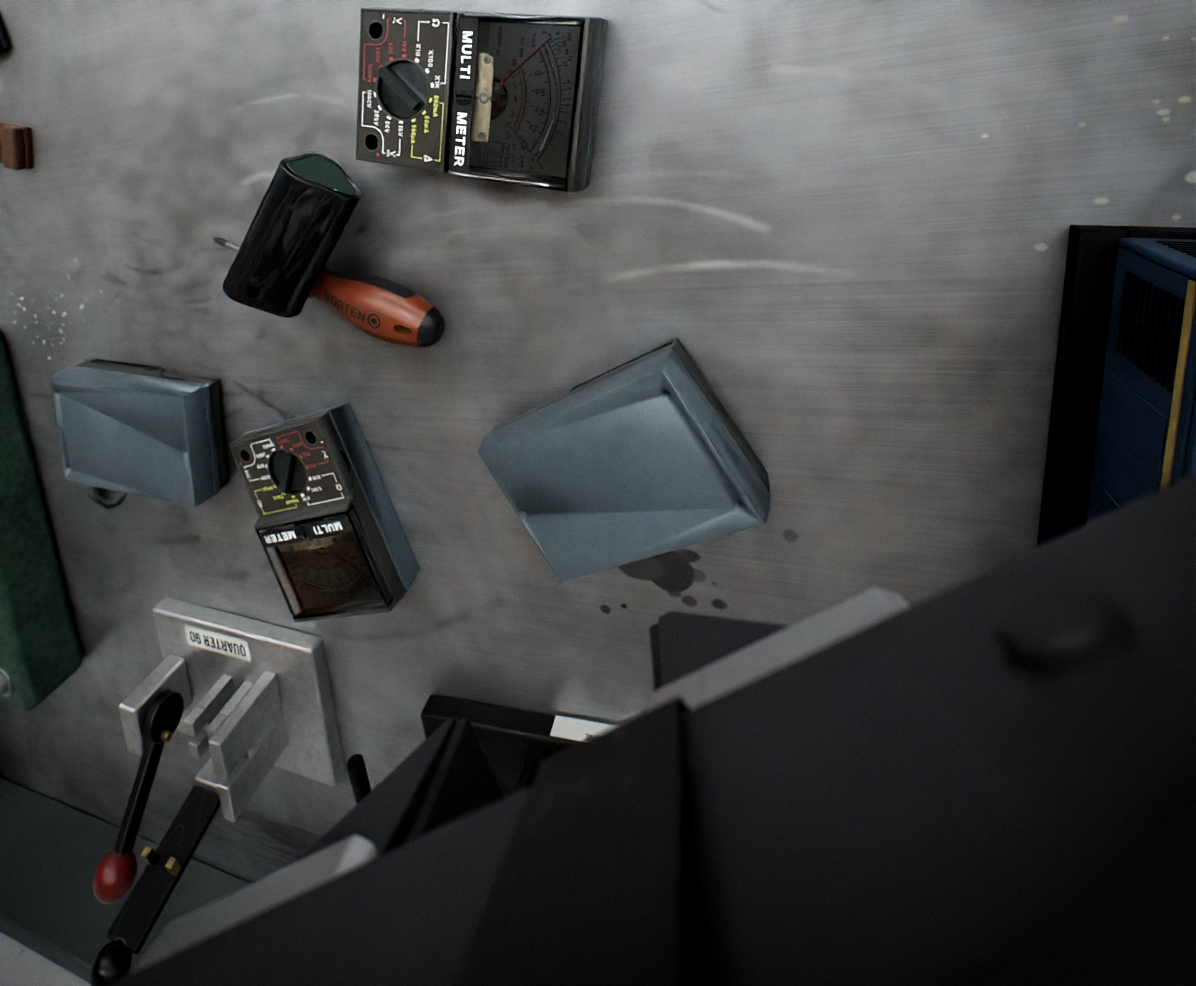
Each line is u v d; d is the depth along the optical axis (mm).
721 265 261
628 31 259
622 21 260
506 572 326
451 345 315
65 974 430
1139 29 202
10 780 555
